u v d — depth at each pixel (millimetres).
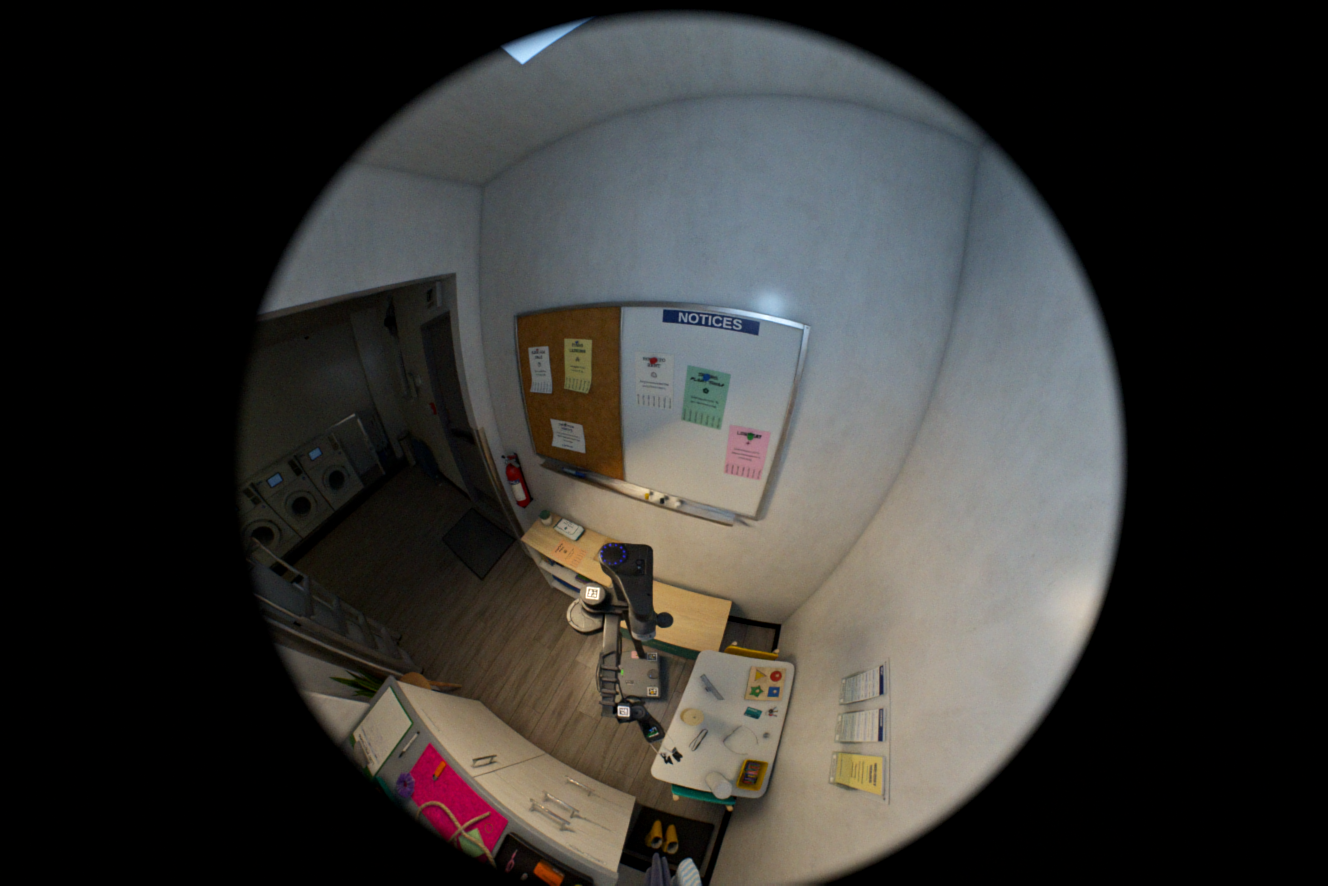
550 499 1545
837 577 1040
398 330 1361
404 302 1103
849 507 901
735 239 552
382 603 965
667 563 1477
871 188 284
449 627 1152
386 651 569
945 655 226
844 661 618
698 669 995
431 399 1642
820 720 500
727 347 748
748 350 731
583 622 666
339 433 1480
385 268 332
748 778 449
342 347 1241
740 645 1518
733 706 806
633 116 298
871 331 558
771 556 1183
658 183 477
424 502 2153
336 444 1269
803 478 911
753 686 885
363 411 1932
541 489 1525
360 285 269
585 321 831
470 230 606
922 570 451
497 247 709
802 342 652
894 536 672
